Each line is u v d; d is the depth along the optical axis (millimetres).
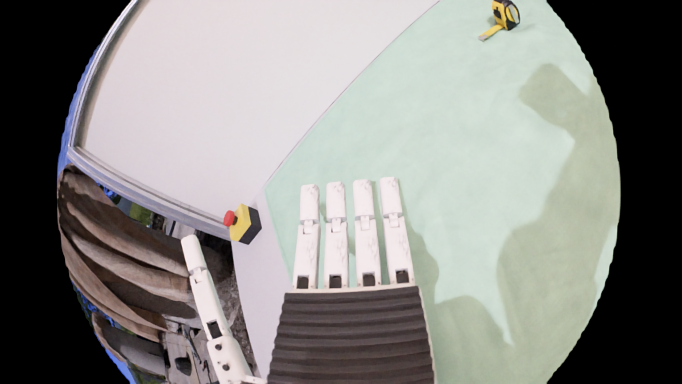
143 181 465
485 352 178
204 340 2212
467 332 205
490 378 154
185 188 536
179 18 291
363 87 508
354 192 177
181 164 495
